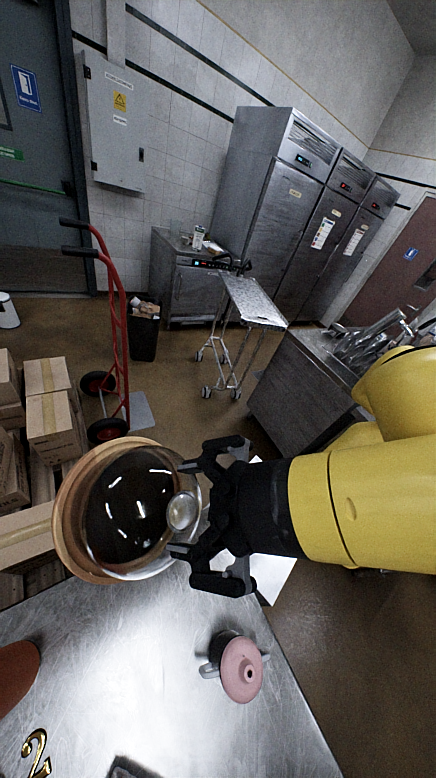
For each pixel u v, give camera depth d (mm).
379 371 180
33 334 1936
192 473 281
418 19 1899
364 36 1981
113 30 1354
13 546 747
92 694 306
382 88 2387
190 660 358
